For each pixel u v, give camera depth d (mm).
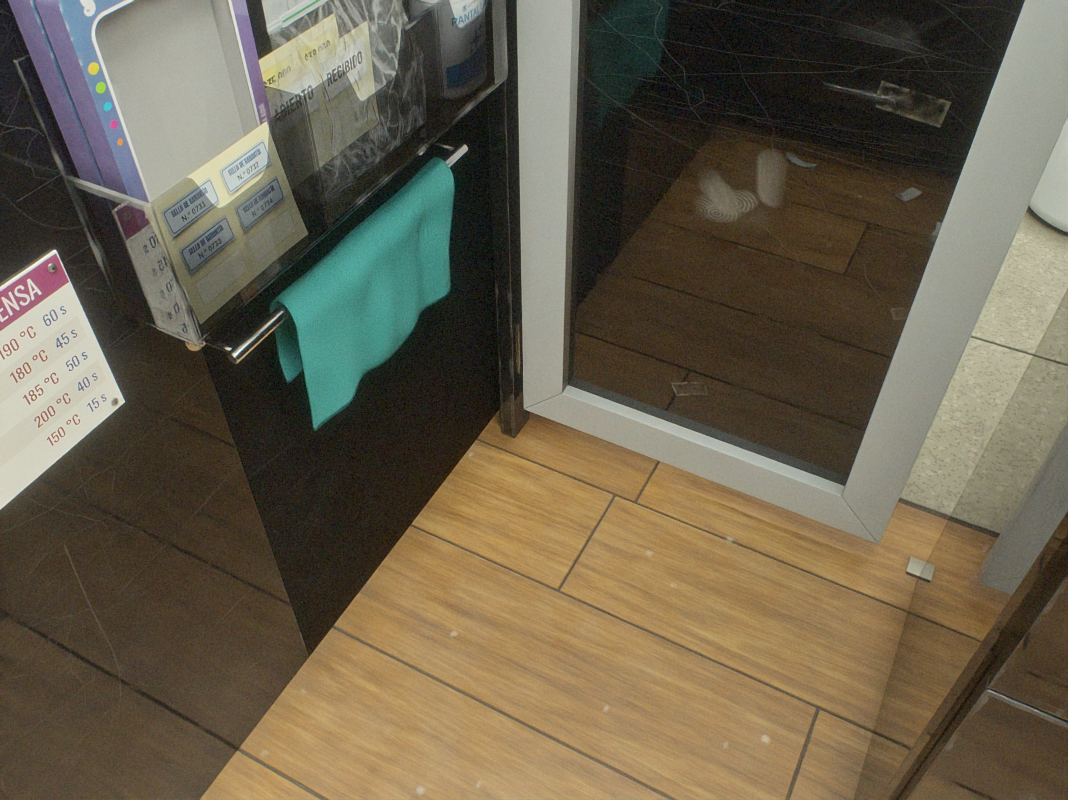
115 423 604
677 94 784
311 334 673
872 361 865
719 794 863
